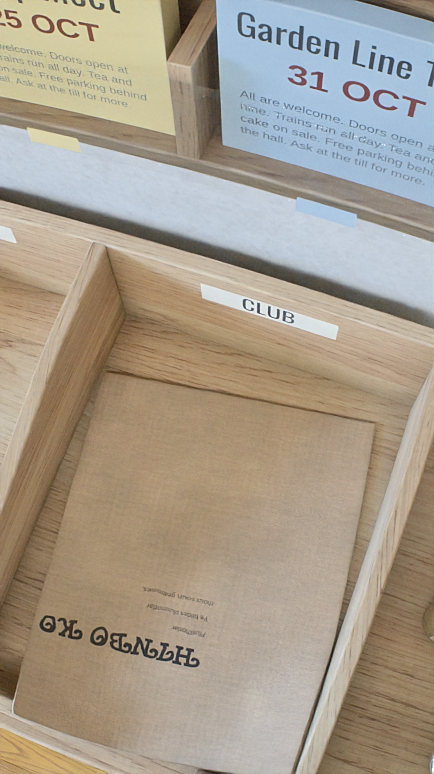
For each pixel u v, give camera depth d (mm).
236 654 583
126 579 601
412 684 578
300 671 570
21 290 682
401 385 615
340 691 509
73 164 552
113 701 570
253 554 606
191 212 562
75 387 608
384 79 320
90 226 575
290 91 347
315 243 546
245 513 616
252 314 593
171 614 592
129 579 601
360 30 299
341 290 592
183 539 610
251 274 560
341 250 543
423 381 596
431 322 588
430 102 323
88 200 593
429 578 603
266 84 348
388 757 561
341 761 560
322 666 567
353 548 607
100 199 586
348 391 651
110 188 567
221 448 633
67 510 618
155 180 539
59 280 653
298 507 617
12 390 653
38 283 673
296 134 374
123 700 571
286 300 556
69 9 335
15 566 600
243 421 639
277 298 557
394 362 584
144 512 617
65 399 595
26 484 571
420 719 569
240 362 659
